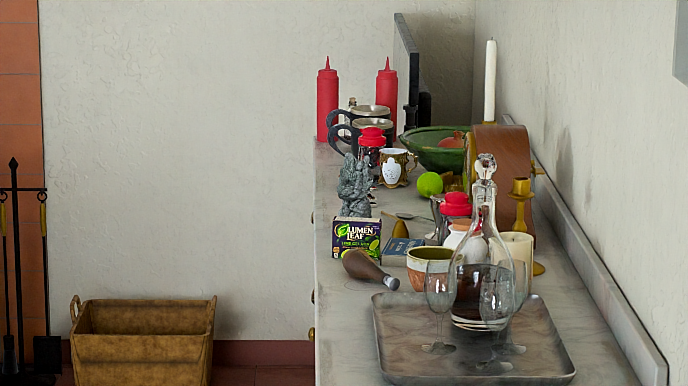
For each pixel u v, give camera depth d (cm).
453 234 259.6
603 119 258.6
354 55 459.7
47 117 462.4
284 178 468.7
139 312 467.9
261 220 471.8
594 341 236.5
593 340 236.9
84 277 475.1
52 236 471.6
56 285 475.6
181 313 468.3
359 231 275.2
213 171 467.7
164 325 468.9
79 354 437.9
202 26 456.6
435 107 464.2
